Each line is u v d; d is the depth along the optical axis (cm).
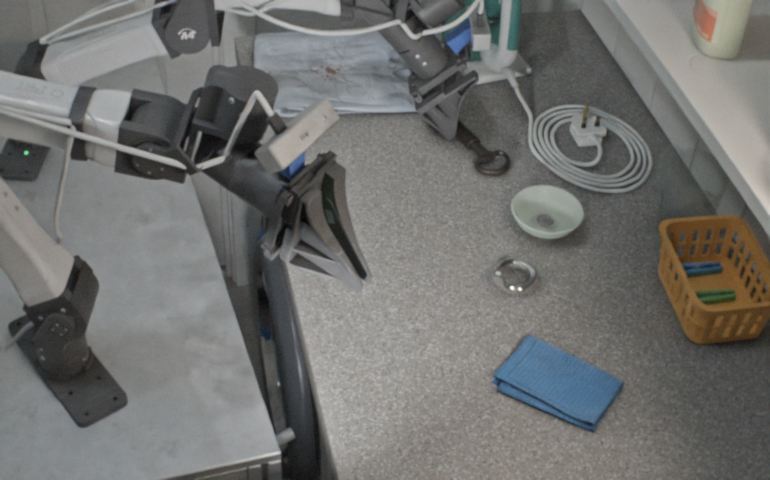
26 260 119.4
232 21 220.6
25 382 132.0
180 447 126.2
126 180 161.2
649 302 142.3
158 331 139.5
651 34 115.4
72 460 123.9
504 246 149.1
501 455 123.3
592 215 154.6
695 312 133.6
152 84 179.5
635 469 122.3
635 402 129.7
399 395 129.3
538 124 169.9
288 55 178.5
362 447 123.5
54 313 123.1
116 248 150.4
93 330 139.0
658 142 168.1
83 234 152.2
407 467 121.7
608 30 185.2
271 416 206.8
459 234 150.5
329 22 227.6
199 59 233.1
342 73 176.0
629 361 134.5
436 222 152.1
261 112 105.0
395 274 144.3
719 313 131.4
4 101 105.3
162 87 178.9
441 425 126.2
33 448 124.7
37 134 107.7
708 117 104.6
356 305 139.9
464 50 158.3
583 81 179.4
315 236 108.6
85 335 132.2
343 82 173.4
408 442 124.3
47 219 154.2
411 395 129.4
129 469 123.5
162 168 107.9
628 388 131.3
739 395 130.9
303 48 180.3
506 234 150.9
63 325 123.5
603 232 152.1
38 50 159.0
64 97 107.0
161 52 154.3
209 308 142.9
